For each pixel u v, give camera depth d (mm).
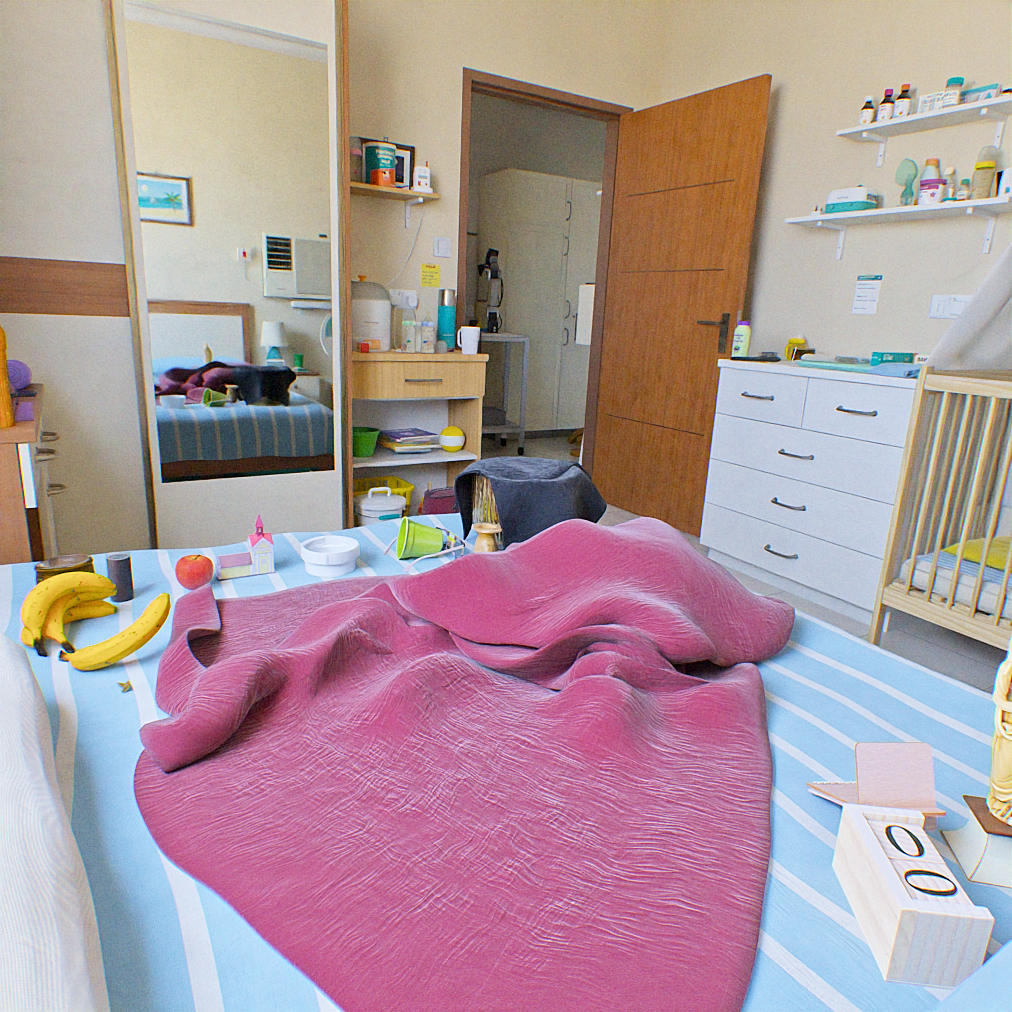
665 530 1230
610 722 883
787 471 2714
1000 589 1950
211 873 668
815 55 2968
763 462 2805
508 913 642
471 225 5710
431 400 3445
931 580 2108
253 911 629
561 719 928
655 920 640
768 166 3212
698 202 3264
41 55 1993
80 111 2068
